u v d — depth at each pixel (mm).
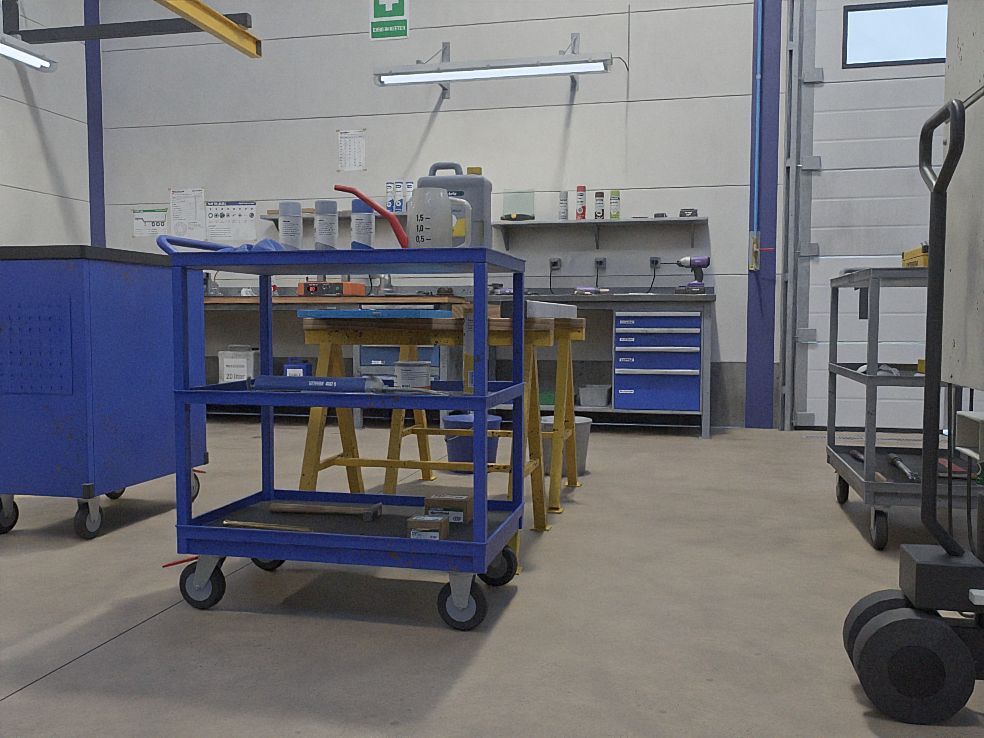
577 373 6306
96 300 2929
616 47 6112
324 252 2087
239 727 1619
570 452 3878
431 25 6394
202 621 2184
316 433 2864
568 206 6249
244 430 5900
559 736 1585
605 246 6207
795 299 5924
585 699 1738
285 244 2503
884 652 1640
